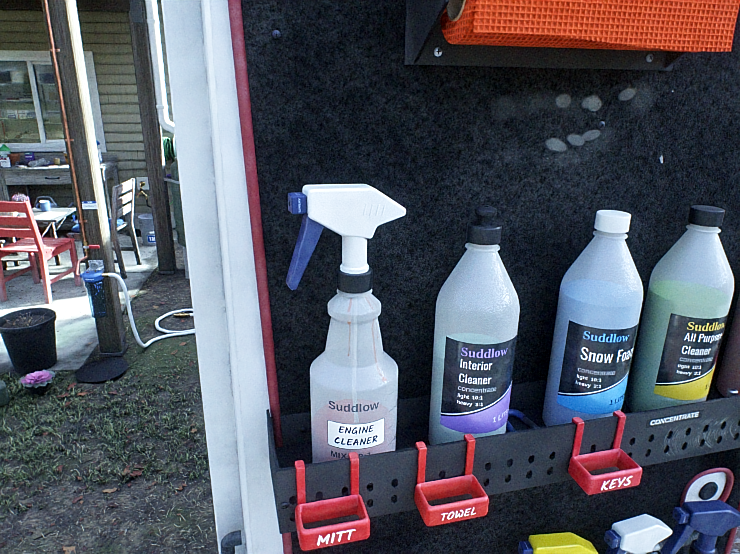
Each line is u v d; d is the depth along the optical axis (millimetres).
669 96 604
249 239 544
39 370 3583
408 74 525
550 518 782
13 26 6068
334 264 570
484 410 568
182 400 3332
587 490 572
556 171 599
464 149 564
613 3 457
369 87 519
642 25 470
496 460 575
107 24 6171
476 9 431
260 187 525
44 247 4694
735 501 880
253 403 606
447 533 740
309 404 619
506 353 555
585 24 457
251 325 575
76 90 3217
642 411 611
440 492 565
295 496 525
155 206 5179
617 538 737
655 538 761
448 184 572
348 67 509
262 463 635
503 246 614
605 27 463
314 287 573
